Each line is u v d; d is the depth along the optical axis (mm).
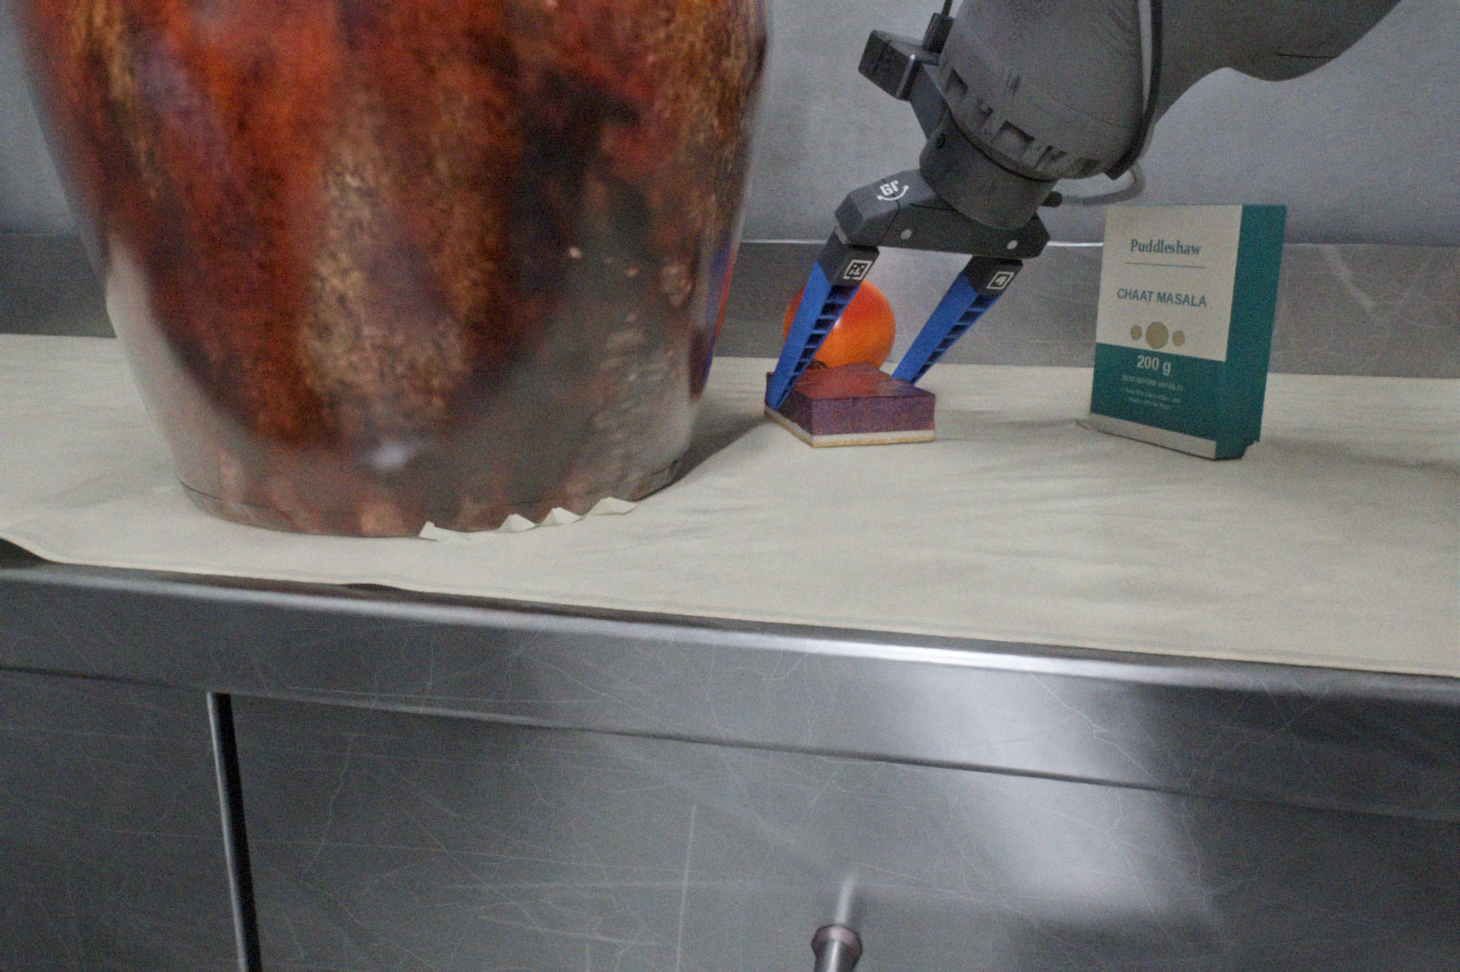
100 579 382
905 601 359
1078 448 585
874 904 363
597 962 391
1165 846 337
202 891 422
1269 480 521
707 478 509
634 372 439
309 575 382
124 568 391
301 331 386
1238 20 419
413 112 359
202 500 449
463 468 415
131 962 439
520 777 380
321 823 403
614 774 372
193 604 372
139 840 423
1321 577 384
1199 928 341
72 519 427
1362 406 716
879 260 904
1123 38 431
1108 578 382
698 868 374
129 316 417
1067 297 880
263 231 372
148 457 560
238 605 369
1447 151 826
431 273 381
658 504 473
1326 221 854
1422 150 829
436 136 364
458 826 390
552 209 389
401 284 380
